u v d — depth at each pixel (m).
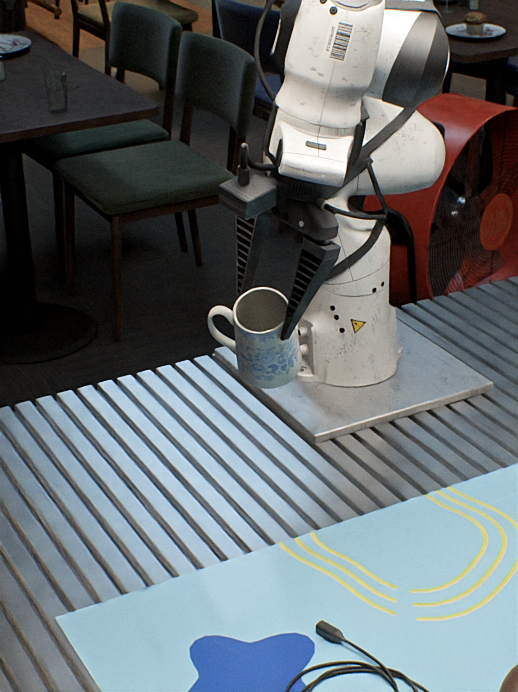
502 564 1.548
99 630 1.449
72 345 3.936
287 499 1.690
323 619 1.461
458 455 1.789
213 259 4.561
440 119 3.552
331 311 1.893
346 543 1.591
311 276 1.347
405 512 1.649
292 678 1.374
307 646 1.420
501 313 2.179
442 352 2.018
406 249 3.519
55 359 3.887
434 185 3.444
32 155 4.384
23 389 3.721
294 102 1.272
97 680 1.375
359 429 1.833
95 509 1.669
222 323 4.095
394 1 1.346
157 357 3.890
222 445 1.804
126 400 1.924
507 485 1.702
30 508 1.692
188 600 1.495
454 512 1.648
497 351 2.050
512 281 2.295
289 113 1.276
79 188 3.932
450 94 3.719
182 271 4.470
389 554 1.569
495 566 1.545
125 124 4.415
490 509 1.653
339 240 1.835
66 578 1.537
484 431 1.836
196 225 4.424
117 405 1.912
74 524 1.651
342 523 1.629
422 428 1.857
